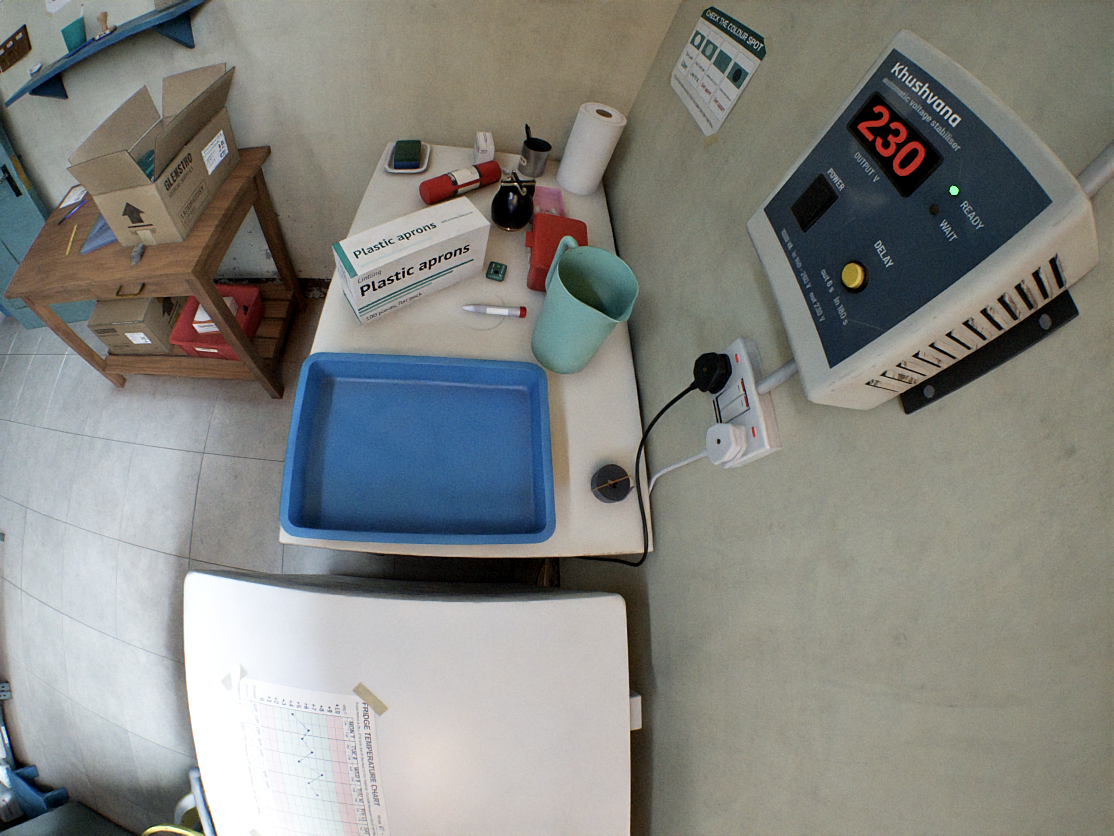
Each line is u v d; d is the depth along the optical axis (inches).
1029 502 5.50
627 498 26.34
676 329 26.17
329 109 30.24
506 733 16.90
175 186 21.10
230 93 24.25
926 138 5.53
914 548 9.31
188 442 44.95
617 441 27.75
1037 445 5.43
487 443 25.17
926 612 8.22
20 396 31.91
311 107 29.39
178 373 42.38
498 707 17.42
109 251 22.09
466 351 27.38
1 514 23.19
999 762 3.22
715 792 15.02
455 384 26.04
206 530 41.73
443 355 26.83
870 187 7.72
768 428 16.45
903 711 7.63
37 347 36.32
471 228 25.20
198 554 40.08
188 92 20.36
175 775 23.96
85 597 29.12
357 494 21.85
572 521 24.82
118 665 27.77
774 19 13.27
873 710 8.82
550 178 37.33
